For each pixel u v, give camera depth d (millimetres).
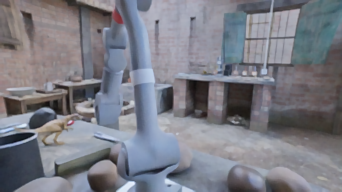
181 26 3960
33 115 731
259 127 2906
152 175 341
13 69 3177
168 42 4160
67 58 3952
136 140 343
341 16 2690
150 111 358
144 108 355
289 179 415
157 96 3621
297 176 426
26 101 2909
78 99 4046
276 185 425
